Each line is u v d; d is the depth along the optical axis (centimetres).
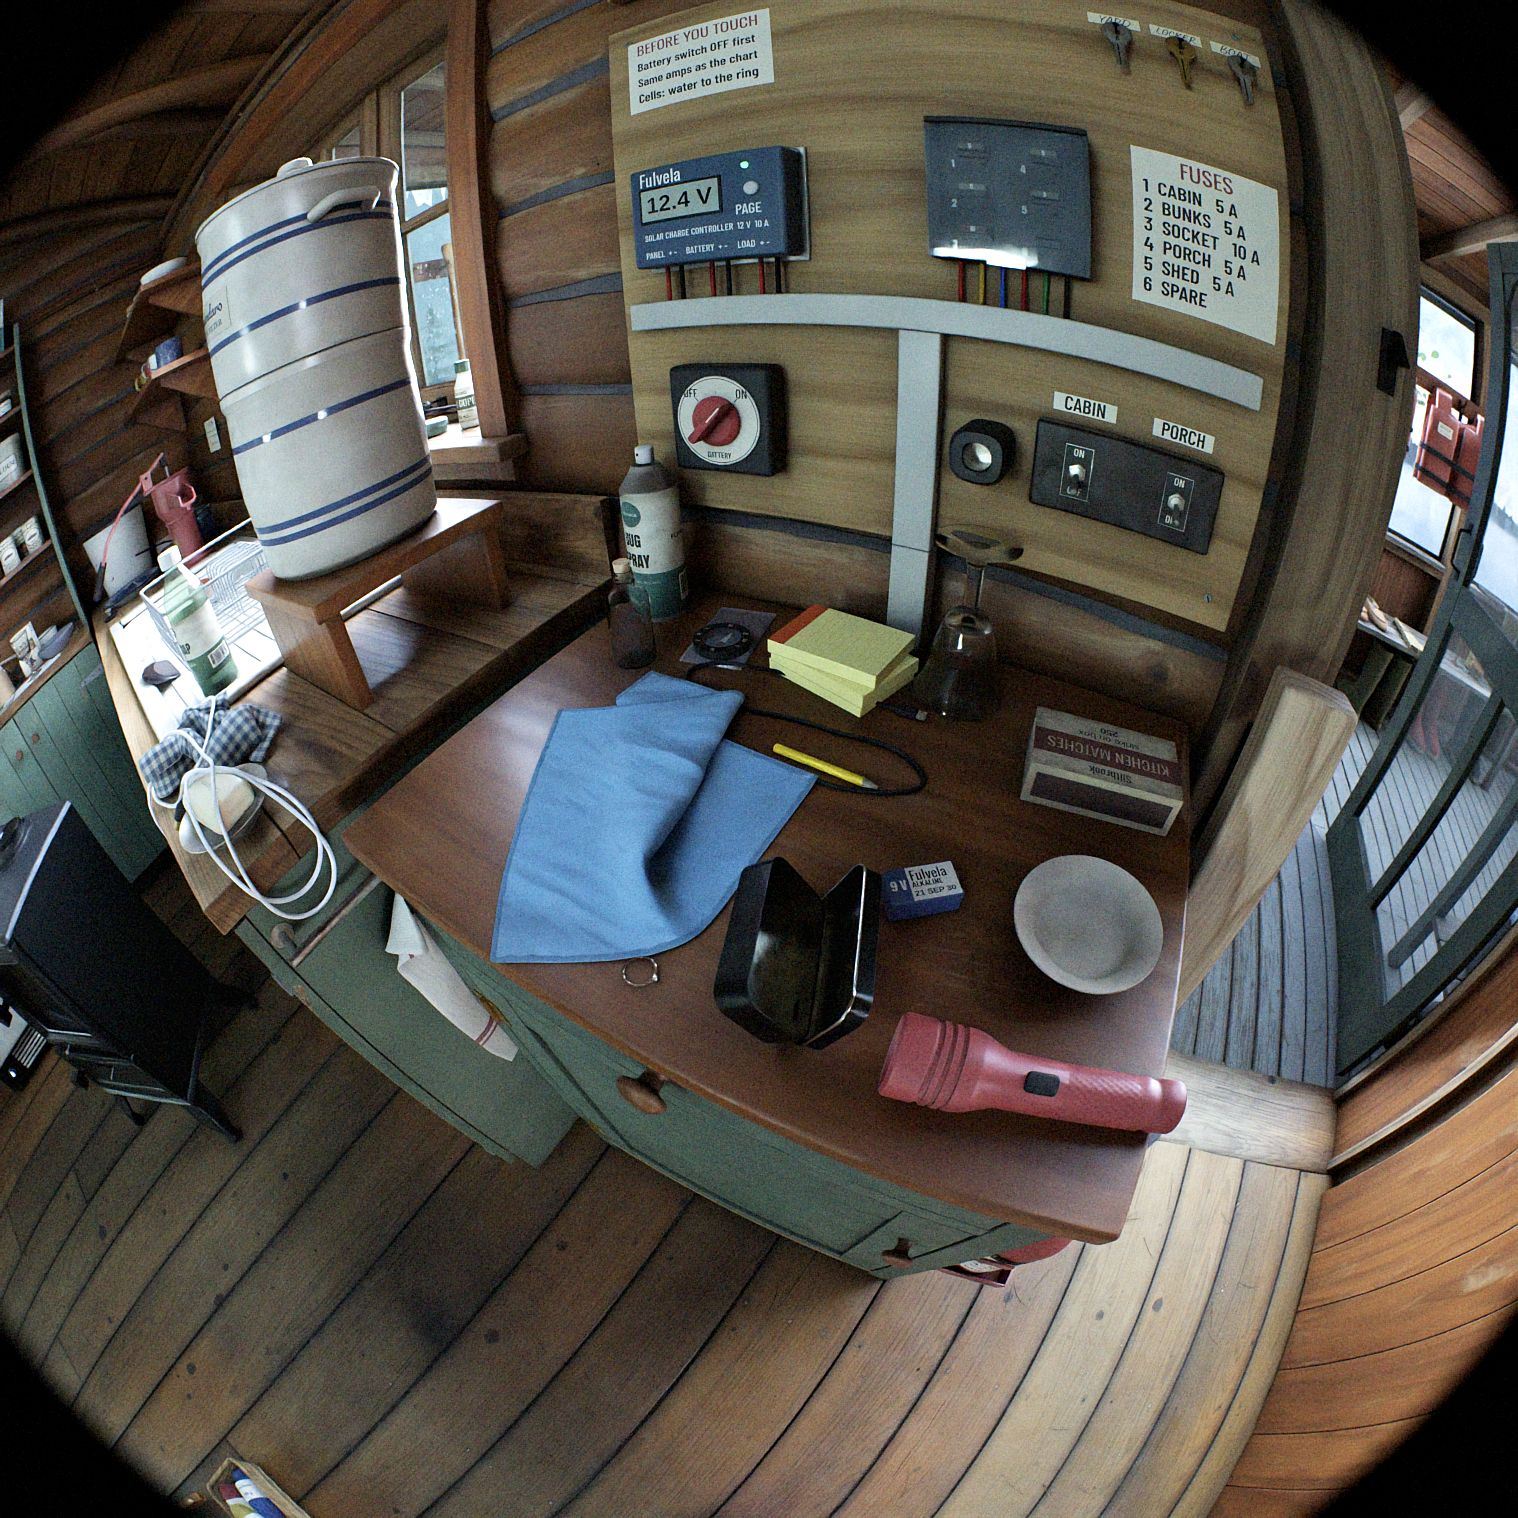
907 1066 25.7
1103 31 13.4
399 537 55.9
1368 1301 29.2
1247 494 33.8
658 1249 85.5
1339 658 36.4
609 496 70.2
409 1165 93.7
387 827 43.8
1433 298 79.8
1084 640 51.8
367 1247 77.7
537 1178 95.0
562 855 41.3
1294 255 20.4
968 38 19.7
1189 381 30.6
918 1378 62.8
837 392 47.1
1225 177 18.6
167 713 57.4
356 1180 88.8
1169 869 37.3
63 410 81.3
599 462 66.5
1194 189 20.9
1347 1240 47.3
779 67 27.3
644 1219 90.0
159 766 45.1
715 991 28.7
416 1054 64.0
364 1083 106.4
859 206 34.9
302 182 25.7
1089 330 32.5
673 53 28.2
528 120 38.8
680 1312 75.9
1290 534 31.4
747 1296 78.3
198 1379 33.5
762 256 39.6
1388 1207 41.6
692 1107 41.7
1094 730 43.3
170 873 148.7
